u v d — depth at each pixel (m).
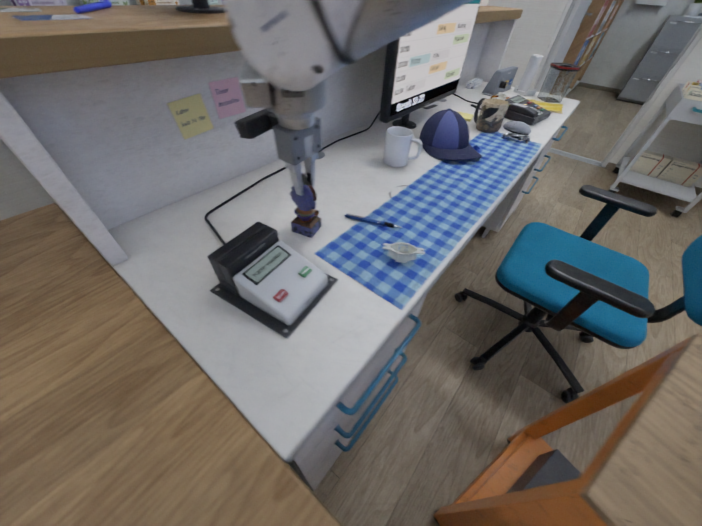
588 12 2.982
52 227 0.595
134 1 1.520
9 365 0.391
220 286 0.502
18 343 0.414
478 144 1.027
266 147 0.813
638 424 0.381
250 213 0.665
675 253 1.818
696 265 0.814
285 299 0.453
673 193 2.064
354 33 0.214
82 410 0.356
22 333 0.425
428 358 1.220
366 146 0.967
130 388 0.378
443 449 0.983
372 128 1.088
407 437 1.004
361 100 1.037
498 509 0.508
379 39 0.220
